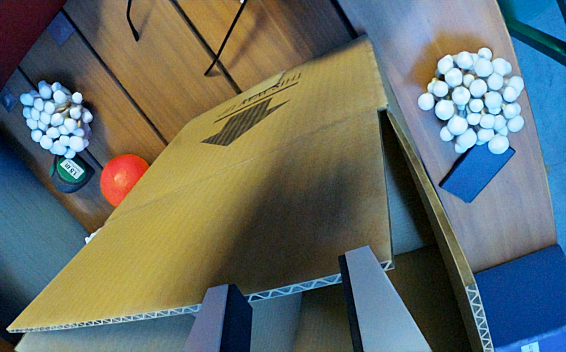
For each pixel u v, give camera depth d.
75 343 0.238
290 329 0.527
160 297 0.134
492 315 0.489
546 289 0.461
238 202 0.182
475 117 0.348
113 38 0.429
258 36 0.406
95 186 0.589
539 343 0.421
